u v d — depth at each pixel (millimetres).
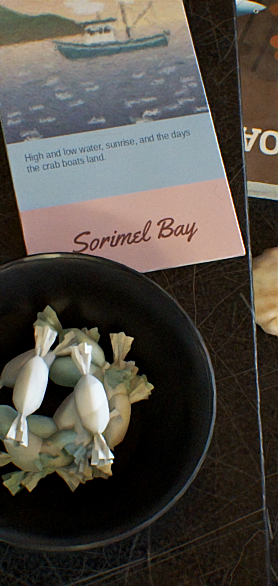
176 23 693
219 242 653
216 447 621
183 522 609
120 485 606
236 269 651
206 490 614
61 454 593
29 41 686
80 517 595
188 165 667
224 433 624
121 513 591
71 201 658
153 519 572
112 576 600
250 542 607
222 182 664
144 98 678
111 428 595
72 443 593
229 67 688
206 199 661
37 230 652
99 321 627
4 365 626
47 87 678
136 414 622
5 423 596
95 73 682
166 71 684
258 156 910
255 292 894
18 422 582
